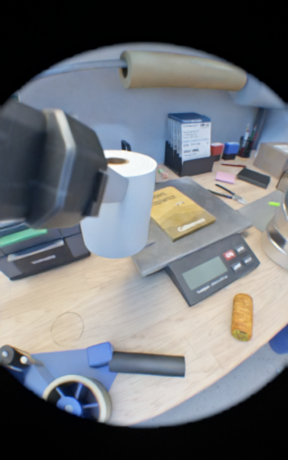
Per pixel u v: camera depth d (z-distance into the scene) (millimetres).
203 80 472
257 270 378
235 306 300
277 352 925
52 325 302
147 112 641
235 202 570
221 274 347
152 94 600
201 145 662
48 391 187
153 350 274
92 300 339
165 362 226
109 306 330
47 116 63
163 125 704
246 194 606
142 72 395
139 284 363
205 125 626
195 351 270
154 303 333
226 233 400
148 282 366
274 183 670
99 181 78
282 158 641
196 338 285
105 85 519
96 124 595
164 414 764
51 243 337
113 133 643
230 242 389
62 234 338
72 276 379
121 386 236
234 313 292
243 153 845
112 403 218
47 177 66
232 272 352
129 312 322
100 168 77
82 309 326
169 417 749
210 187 640
